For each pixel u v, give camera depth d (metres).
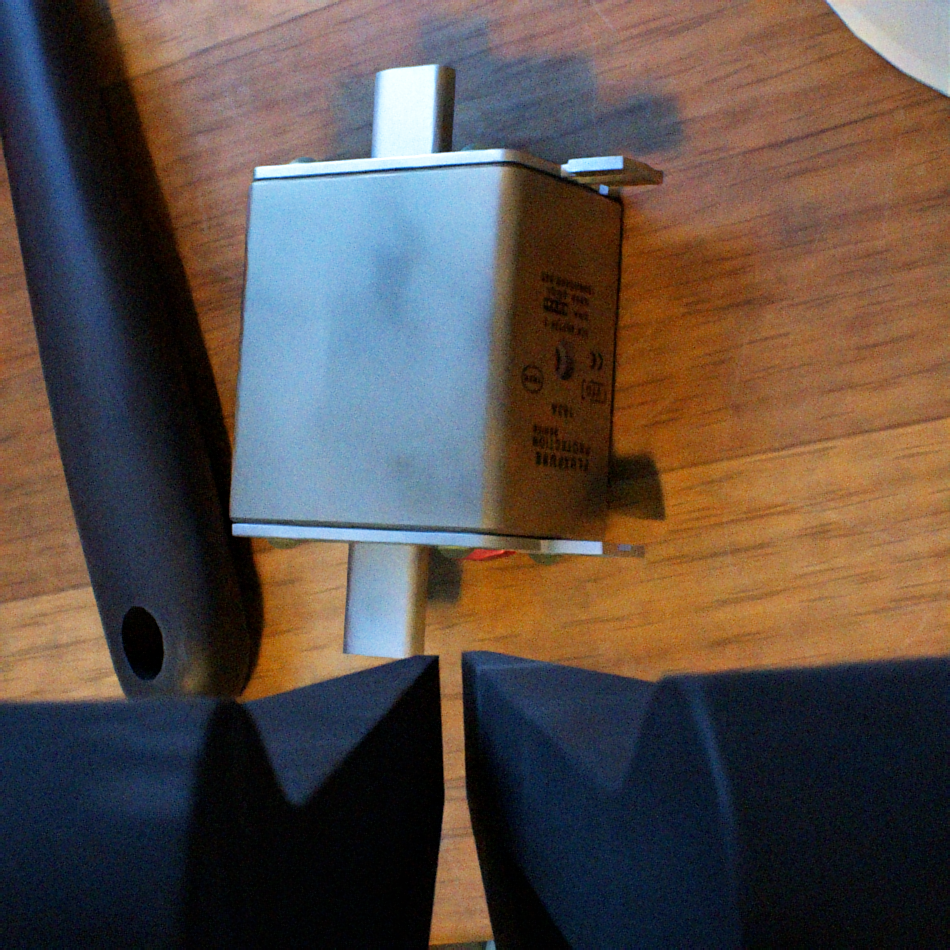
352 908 0.099
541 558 0.286
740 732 0.067
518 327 0.265
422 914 0.127
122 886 0.064
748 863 0.065
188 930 0.065
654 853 0.077
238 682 0.311
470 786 0.138
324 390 0.277
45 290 0.325
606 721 0.104
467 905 0.294
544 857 0.105
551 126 0.295
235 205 0.326
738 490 0.276
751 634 0.273
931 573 0.260
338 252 0.277
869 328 0.267
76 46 0.332
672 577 0.280
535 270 0.268
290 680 0.314
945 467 0.260
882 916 0.064
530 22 0.298
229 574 0.313
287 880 0.082
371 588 0.287
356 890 0.100
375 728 0.108
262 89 0.325
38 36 0.330
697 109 0.283
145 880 0.064
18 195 0.331
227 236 0.327
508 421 0.263
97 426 0.317
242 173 0.326
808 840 0.065
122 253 0.321
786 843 0.065
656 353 0.284
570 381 0.276
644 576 0.282
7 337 0.352
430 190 0.270
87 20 0.346
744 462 0.275
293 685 0.314
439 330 0.268
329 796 0.092
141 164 0.338
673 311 0.283
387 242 0.273
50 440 0.345
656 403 0.283
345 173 0.279
